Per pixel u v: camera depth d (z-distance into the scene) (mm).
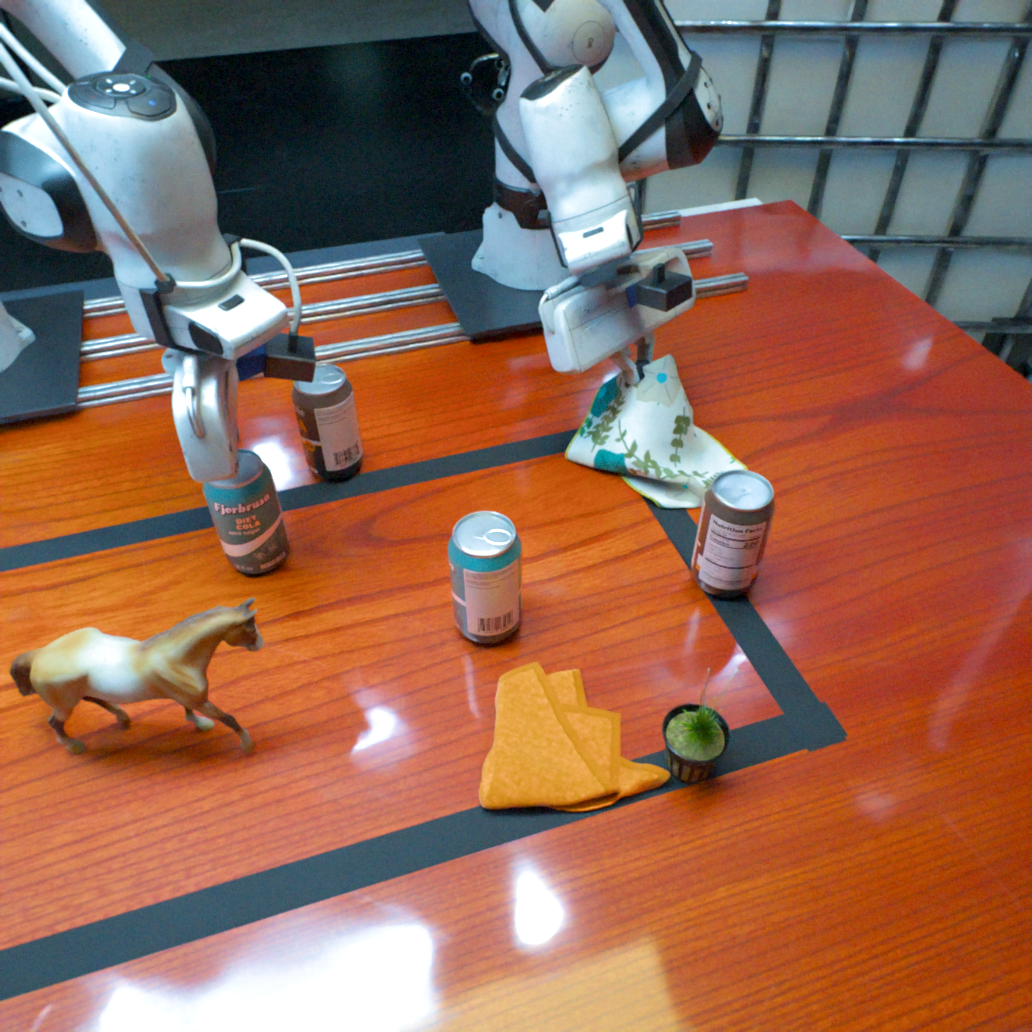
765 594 865
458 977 611
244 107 4108
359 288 1311
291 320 1230
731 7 1658
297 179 3502
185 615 851
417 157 3656
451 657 812
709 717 712
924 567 889
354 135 3840
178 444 1044
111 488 988
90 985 609
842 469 1001
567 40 978
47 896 654
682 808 701
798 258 1368
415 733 753
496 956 621
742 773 723
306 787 717
